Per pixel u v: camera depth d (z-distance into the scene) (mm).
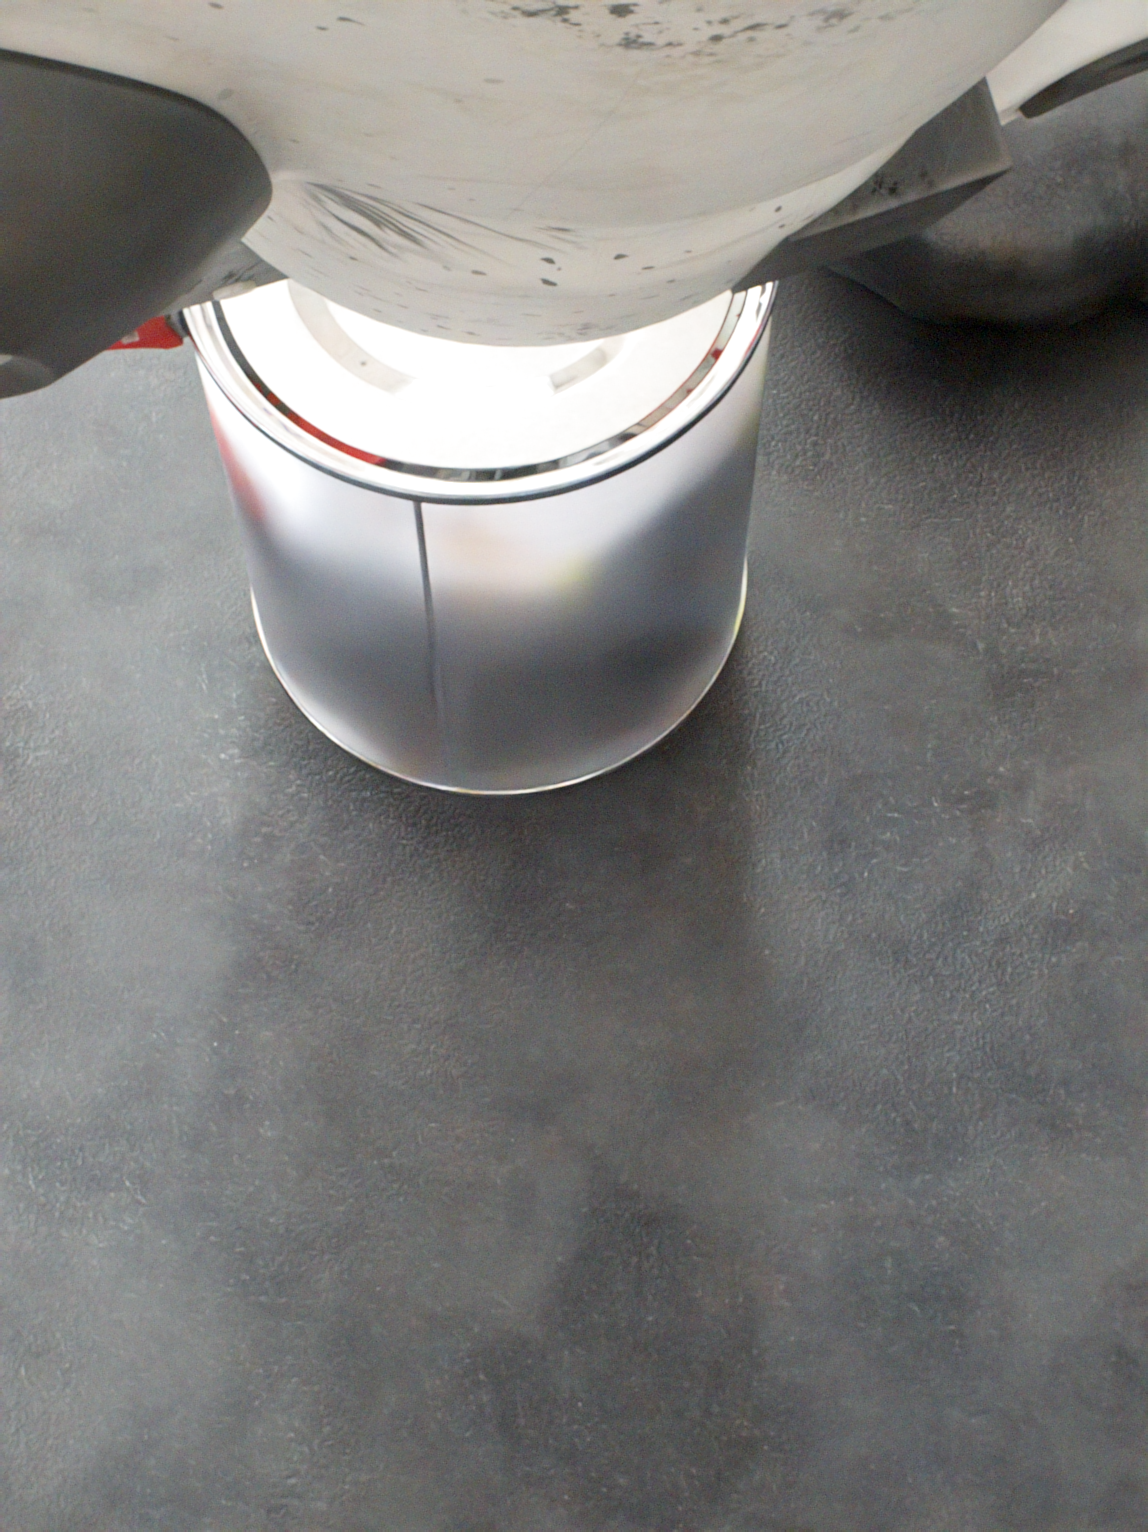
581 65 150
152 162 163
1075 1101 515
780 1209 507
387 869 535
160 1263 503
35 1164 511
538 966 527
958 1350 495
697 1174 510
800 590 561
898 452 574
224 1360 496
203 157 167
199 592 562
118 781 543
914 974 526
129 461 575
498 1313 499
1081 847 537
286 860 536
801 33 147
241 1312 499
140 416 580
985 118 242
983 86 242
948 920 531
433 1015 523
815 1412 490
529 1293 500
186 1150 512
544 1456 488
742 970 527
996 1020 522
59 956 528
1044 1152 511
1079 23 258
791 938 529
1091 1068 517
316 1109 515
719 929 530
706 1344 496
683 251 232
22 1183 510
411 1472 487
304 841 538
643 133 163
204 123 164
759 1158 511
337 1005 524
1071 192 539
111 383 583
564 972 527
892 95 168
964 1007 523
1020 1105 514
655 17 142
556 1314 499
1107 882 534
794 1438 488
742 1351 495
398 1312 499
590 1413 491
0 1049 520
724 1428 489
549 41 146
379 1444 489
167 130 162
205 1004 524
